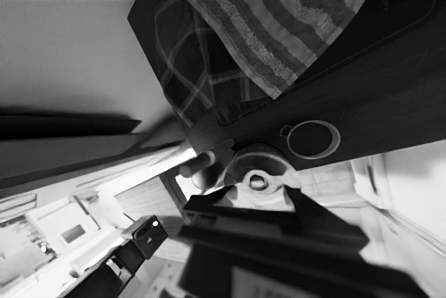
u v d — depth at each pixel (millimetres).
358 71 115
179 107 206
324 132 141
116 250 234
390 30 99
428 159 397
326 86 127
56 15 167
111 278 205
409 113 111
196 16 147
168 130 686
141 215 355
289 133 146
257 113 163
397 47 102
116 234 2608
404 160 469
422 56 99
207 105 183
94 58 238
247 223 60
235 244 51
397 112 114
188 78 175
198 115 196
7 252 2744
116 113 444
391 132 120
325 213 70
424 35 95
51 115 326
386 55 105
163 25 157
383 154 544
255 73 140
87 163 869
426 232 479
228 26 132
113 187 2342
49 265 2272
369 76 113
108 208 2896
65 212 3336
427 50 97
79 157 471
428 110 107
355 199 741
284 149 165
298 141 155
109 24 200
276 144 167
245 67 140
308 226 67
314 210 77
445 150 351
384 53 105
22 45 180
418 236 487
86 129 407
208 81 163
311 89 133
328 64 120
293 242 51
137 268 245
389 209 611
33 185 434
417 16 92
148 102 465
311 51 117
